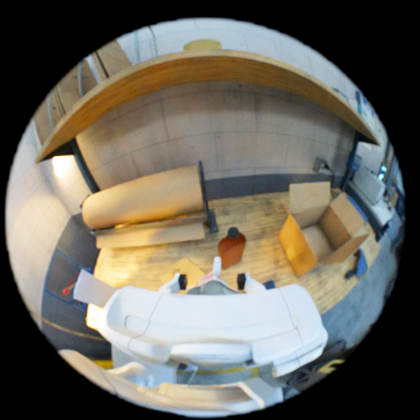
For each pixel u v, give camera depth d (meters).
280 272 0.418
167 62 0.102
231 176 0.660
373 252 0.245
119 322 0.060
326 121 0.346
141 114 0.372
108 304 0.072
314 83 0.093
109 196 0.430
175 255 0.539
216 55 0.093
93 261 0.904
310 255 0.310
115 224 0.492
